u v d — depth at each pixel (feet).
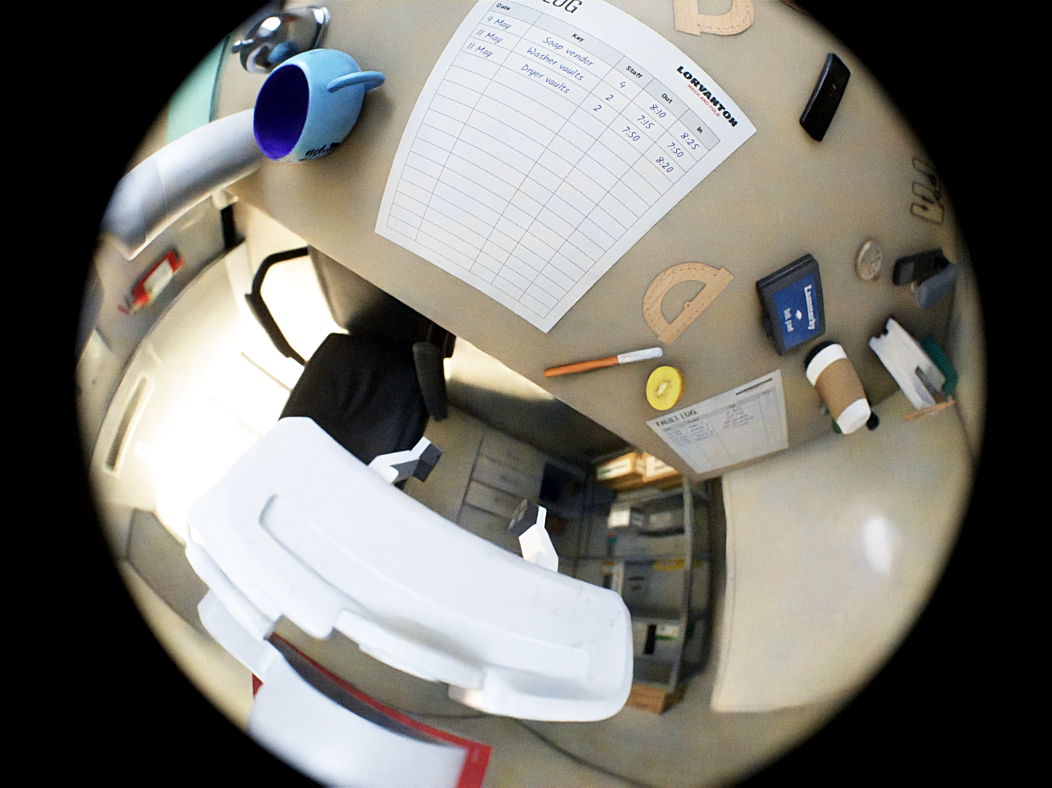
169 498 2.751
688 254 0.623
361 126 0.440
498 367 5.037
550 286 0.803
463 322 0.993
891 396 0.668
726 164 0.403
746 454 1.370
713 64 0.212
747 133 0.315
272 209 0.628
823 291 0.522
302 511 0.218
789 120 0.227
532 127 0.453
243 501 0.166
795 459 1.271
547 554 0.403
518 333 0.988
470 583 0.275
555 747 2.221
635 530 5.412
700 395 1.049
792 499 1.154
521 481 6.426
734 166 0.398
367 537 0.250
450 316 0.980
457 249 0.752
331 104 0.281
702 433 1.265
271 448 0.241
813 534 0.884
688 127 0.367
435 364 1.592
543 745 2.314
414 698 3.121
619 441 6.390
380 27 0.188
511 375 5.150
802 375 0.804
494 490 5.886
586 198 0.575
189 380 2.735
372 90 0.355
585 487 6.414
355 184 0.590
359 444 2.097
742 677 0.589
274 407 7.842
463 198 0.621
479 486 5.715
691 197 0.502
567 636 0.259
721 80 0.239
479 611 0.247
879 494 0.555
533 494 6.451
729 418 1.125
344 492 0.276
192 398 2.940
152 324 1.406
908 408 0.504
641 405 1.181
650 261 0.672
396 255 0.795
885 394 0.651
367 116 0.418
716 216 0.516
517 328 0.969
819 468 1.068
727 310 0.716
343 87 0.251
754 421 1.103
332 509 0.248
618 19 0.188
